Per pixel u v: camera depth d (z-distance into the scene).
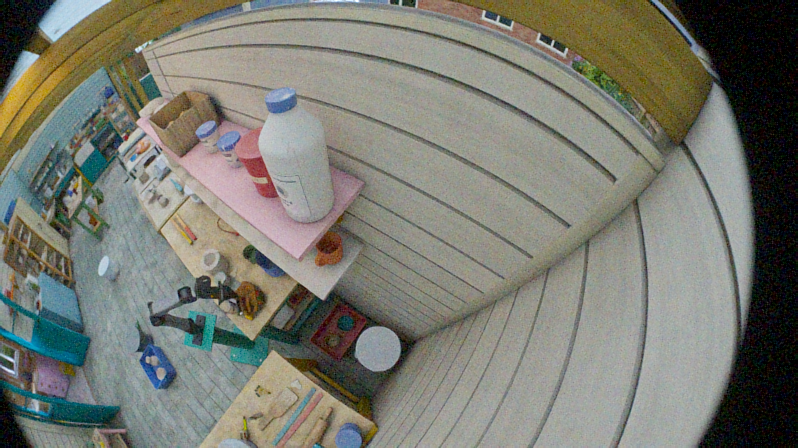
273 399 0.935
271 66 0.409
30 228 1.007
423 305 0.974
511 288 0.516
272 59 0.390
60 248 1.920
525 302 0.422
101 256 2.211
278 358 1.032
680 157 0.080
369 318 1.982
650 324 0.098
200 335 1.161
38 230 1.300
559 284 0.323
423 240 0.606
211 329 1.193
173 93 0.840
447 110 0.301
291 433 0.855
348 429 0.779
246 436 0.814
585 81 0.163
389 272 0.914
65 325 1.292
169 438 1.294
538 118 0.222
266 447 0.812
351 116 0.420
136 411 1.345
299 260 0.481
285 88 0.306
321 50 0.326
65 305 1.416
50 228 1.739
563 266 0.335
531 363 0.281
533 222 0.346
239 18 0.318
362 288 1.345
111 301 1.913
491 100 0.249
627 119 0.134
